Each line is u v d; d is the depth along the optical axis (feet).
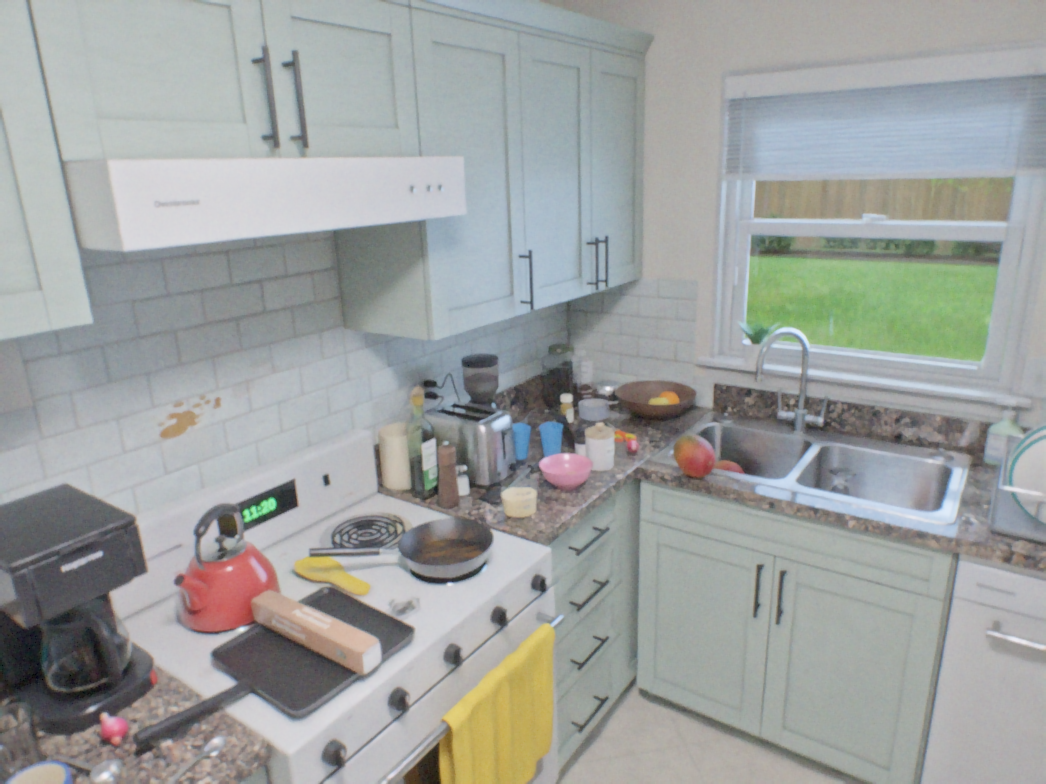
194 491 5.401
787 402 7.997
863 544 6.027
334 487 6.193
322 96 4.584
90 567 3.707
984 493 6.190
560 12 6.360
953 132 6.459
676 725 7.719
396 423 6.844
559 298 7.213
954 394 6.924
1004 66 6.088
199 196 3.546
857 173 6.977
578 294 7.506
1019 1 6.004
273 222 3.912
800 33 7.019
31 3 3.205
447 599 4.959
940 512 5.871
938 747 6.059
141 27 3.628
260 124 4.227
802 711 6.770
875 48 6.691
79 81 3.411
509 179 6.271
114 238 3.313
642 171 8.284
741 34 7.332
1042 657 5.411
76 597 3.670
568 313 9.432
